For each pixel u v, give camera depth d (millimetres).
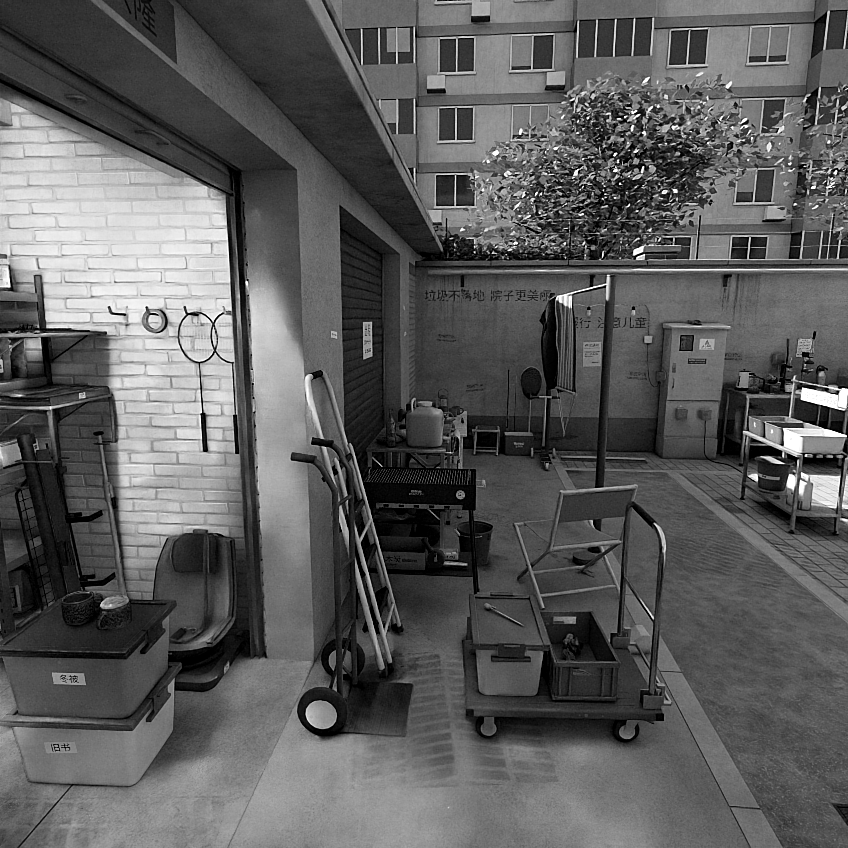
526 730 2320
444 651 2866
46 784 2043
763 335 6752
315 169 2642
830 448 4315
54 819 1901
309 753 2195
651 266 6719
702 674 2687
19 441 2497
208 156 2202
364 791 2020
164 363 2835
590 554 3921
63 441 2951
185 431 2886
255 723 2352
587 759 2169
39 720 1969
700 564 3884
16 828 1867
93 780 2031
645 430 7056
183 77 1462
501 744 2244
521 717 2211
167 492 2954
